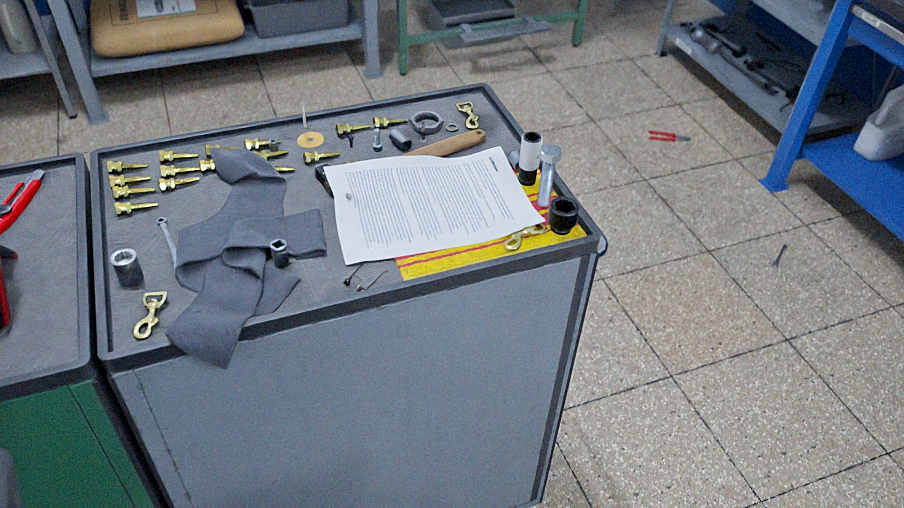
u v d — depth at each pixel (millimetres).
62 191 1136
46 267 1019
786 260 2440
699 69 3322
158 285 1001
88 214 1103
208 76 3150
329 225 1099
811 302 2306
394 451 1266
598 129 2955
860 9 2167
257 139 1221
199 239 1055
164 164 1192
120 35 2803
